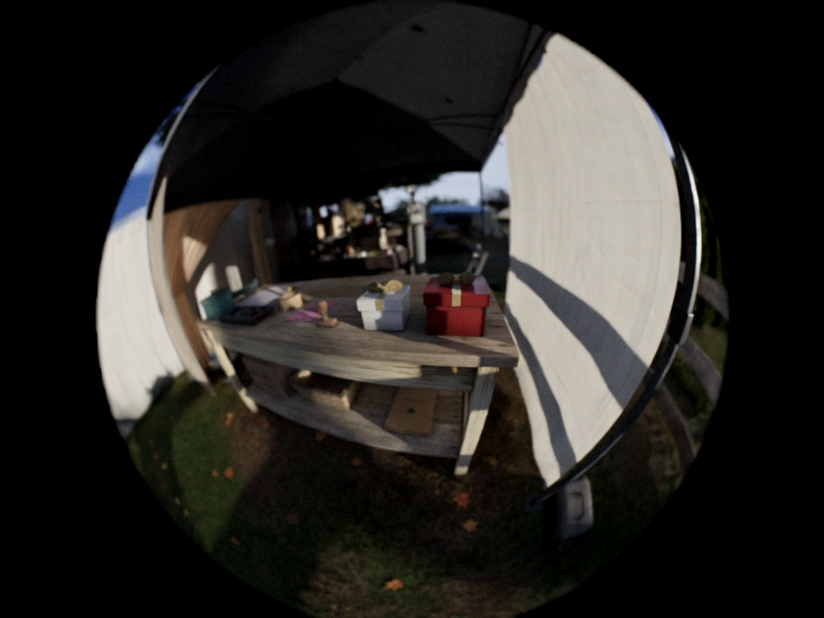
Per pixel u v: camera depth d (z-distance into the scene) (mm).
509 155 1032
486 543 363
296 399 954
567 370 604
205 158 633
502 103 757
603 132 168
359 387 1031
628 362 267
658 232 137
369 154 2164
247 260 2452
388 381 523
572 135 319
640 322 234
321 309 503
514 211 1222
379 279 964
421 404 892
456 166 2383
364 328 499
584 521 228
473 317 414
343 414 879
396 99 1158
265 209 1955
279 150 1421
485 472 698
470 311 410
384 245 2858
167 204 534
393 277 978
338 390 1029
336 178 2718
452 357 381
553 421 630
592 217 398
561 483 360
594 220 391
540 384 837
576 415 468
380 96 1171
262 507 428
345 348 429
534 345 985
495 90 620
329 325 519
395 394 1003
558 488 362
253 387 1005
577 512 290
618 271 322
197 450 530
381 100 1263
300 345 463
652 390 151
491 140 1419
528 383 1018
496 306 578
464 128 1399
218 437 719
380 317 477
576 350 557
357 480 705
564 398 591
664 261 139
